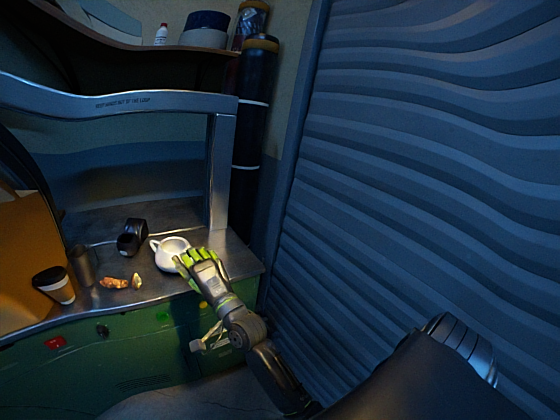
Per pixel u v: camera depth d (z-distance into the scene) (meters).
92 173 0.813
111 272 0.536
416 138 0.446
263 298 1.096
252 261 0.747
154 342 0.583
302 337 0.907
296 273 0.880
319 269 0.766
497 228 0.309
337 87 0.604
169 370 0.692
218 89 1.046
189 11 0.680
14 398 0.364
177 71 0.864
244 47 0.749
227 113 0.689
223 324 0.401
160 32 0.573
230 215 1.086
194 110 0.617
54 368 0.376
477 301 0.349
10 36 0.494
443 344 0.153
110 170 0.883
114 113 0.458
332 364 0.757
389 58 0.442
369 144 0.548
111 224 0.755
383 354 0.572
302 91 0.662
